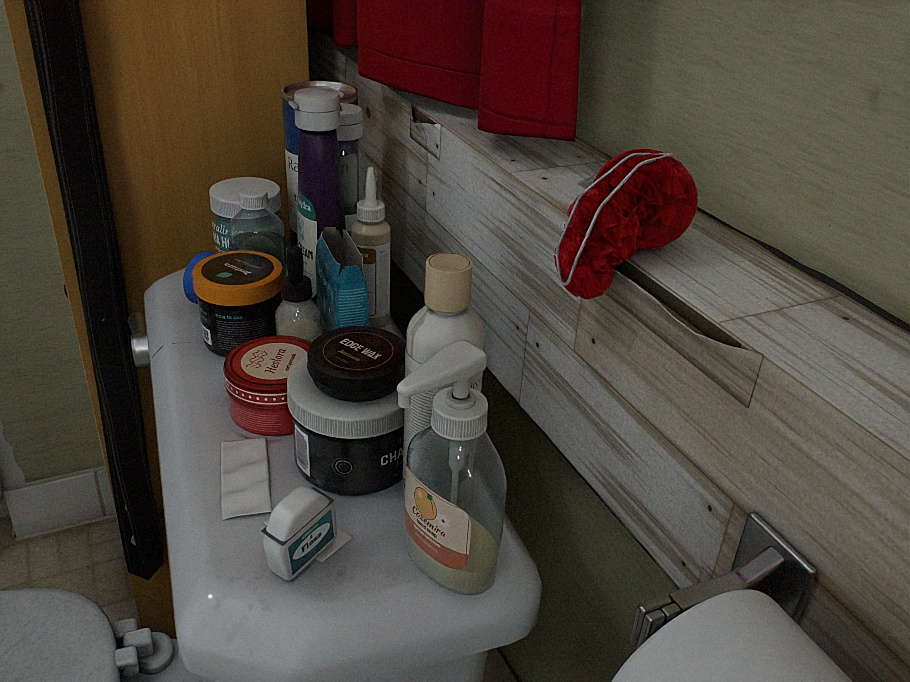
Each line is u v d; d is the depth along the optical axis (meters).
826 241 0.504
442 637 0.498
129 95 0.824
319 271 0.676
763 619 0.374
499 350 0.716
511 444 0.966
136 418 0.947
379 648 0.485
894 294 0.468
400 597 0.494
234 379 0.601
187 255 0.931
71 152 0.778
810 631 0.436
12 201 1.236
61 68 0.738
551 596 0.943
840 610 0.414
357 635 0.482
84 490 1.522
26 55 0.770
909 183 0.447
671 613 0.412
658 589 0.741
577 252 0.517
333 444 0.541
